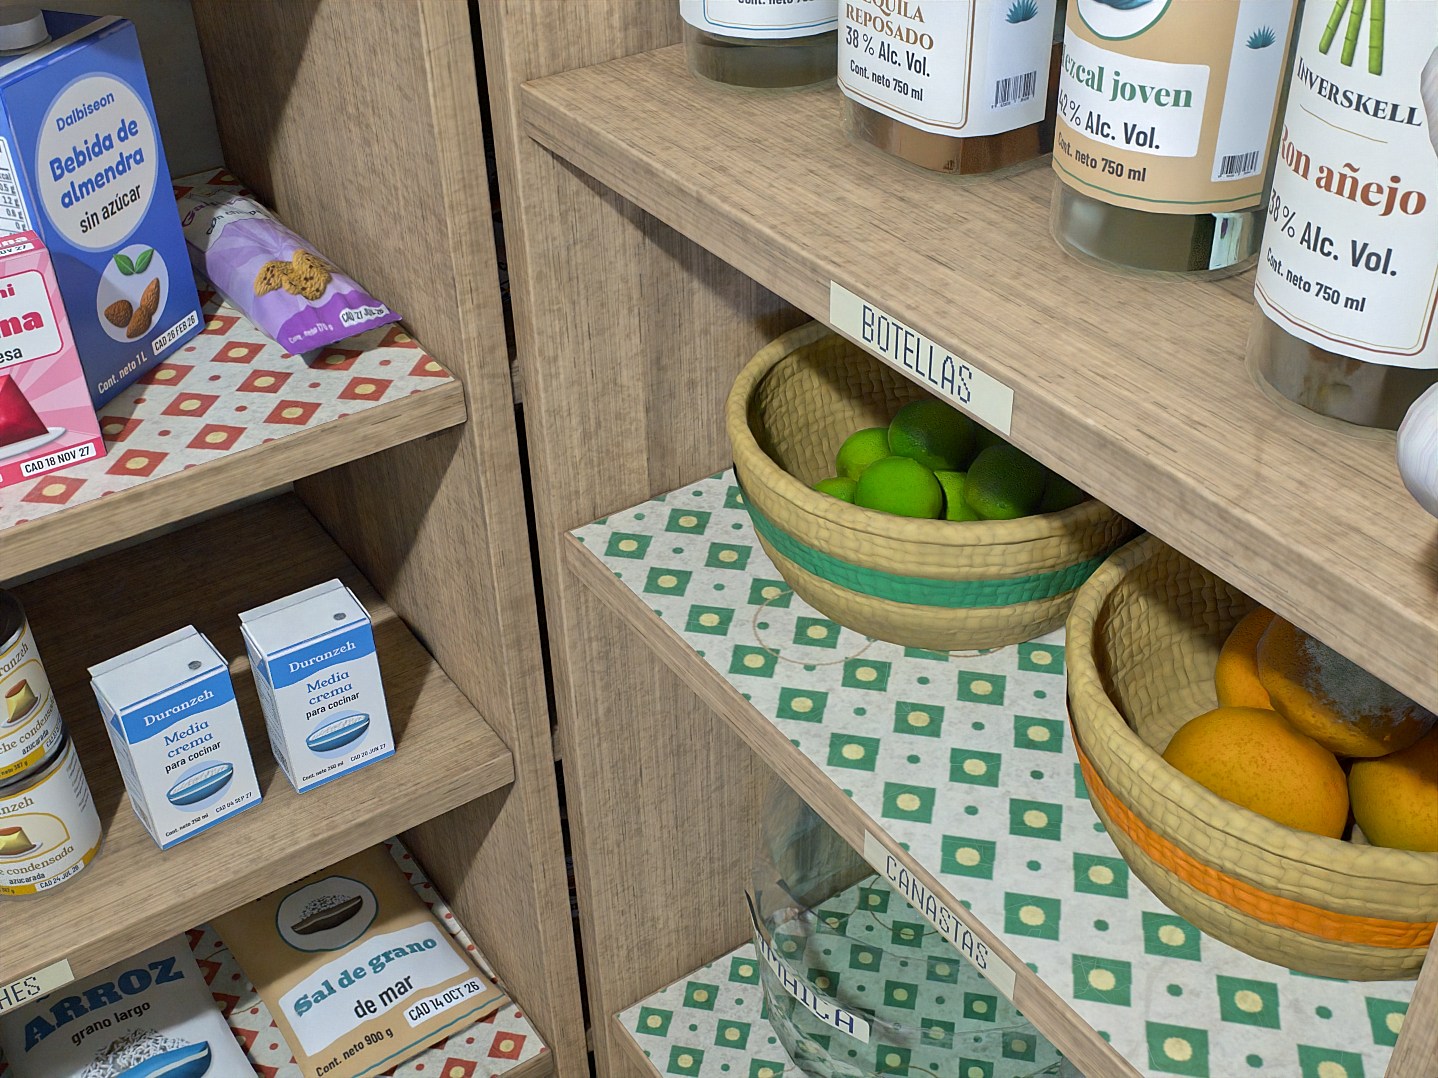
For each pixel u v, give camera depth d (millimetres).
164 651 915
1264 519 450
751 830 1120
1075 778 724
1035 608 767
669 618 824
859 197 630
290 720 937
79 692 1052
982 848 691
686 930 1133
